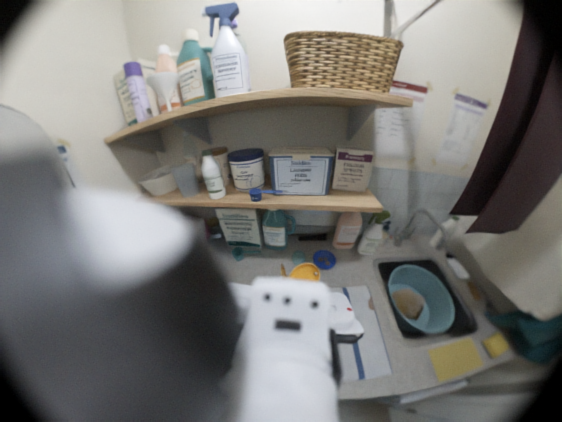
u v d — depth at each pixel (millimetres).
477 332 240
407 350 289
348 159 422
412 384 209
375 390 227
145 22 289
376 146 499
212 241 788
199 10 284
